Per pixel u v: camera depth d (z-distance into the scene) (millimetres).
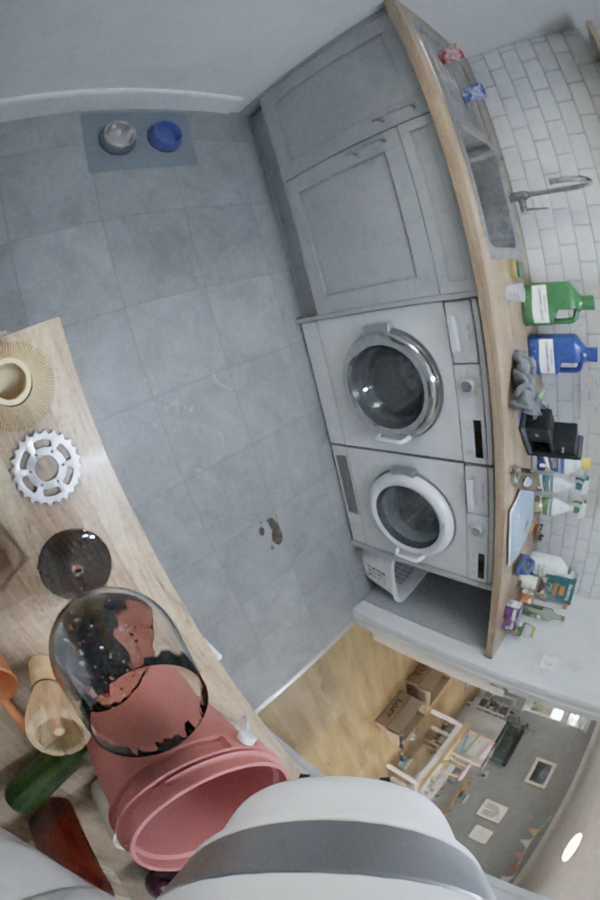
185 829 229
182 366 1303
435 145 865
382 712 2665
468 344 1126
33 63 505
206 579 1443
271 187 1454
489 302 965
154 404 1244
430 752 3990
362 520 1916
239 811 77
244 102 1203
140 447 1222
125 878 295
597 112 750
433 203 979
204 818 250
